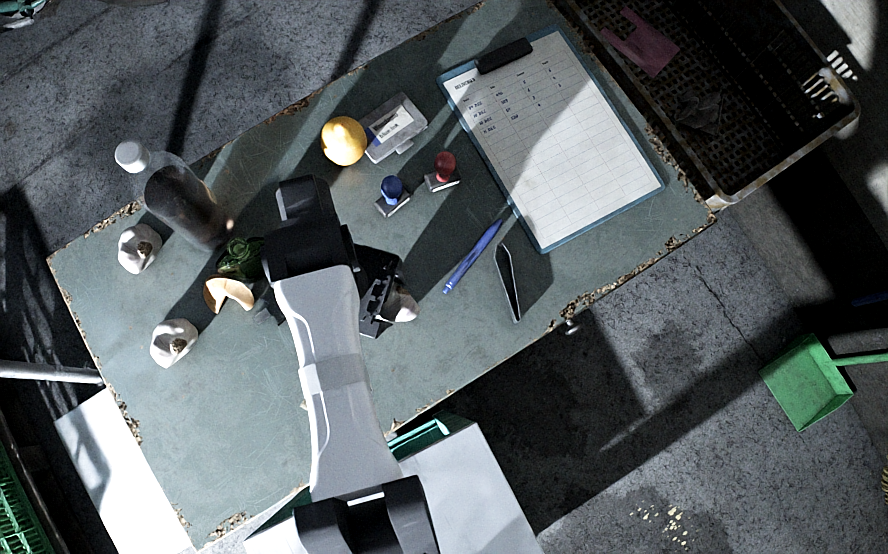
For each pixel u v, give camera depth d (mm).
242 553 1428
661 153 753
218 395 713
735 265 1523
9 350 1516
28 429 1464
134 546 1336
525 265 732
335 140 689
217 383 715
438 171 694
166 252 742
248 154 761
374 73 776
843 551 1399
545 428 1465
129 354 722
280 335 723
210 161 760
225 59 1637
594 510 1432
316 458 366
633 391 1476
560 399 1476
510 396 1479
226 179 756
